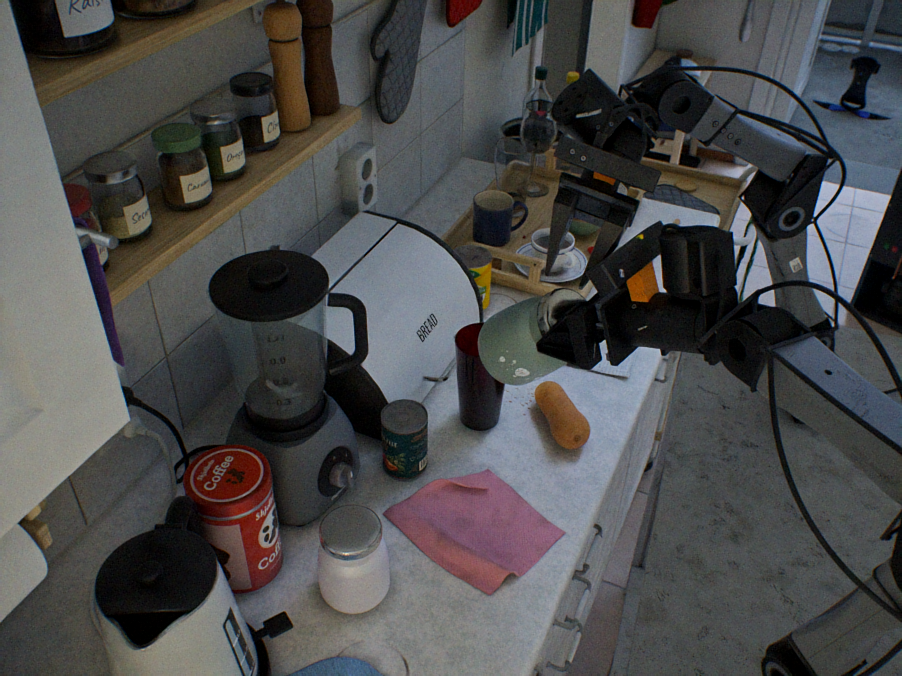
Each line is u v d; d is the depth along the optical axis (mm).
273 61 1186
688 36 3836
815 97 4712
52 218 543
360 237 1449
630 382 1438
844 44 5381
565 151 1003
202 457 1050
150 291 1162
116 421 655
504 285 1647
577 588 1571
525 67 2352
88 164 954
